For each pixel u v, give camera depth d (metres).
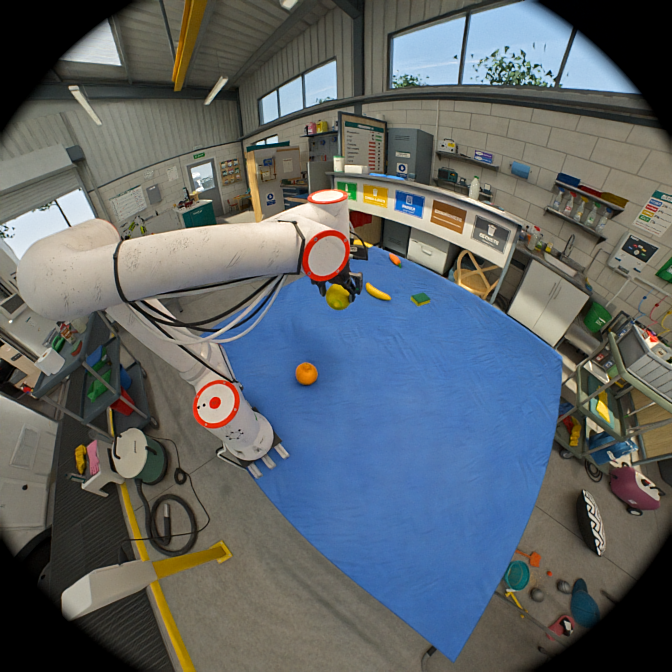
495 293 1.296
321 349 0.807
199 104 2.885
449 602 0.212
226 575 0.620
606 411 0.609
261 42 1.554
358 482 0.488
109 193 2.722
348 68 1.632
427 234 2.245
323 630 0.439
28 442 0.633
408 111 1.709
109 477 0.778
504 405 0.596
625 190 0.607
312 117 2.668
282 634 0.412
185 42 0.607
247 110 3.500
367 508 0.434
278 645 0.368
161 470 0.949
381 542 0.362
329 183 2.099
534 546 0.566
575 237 1.202
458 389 0.665
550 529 0.600
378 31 1.031
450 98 1.260
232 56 1.783
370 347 0.808
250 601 0.528
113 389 0.850
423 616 0.199
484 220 1.083
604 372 1.125
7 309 0.736
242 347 0.820
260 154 2.778
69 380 1.448
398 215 1.588
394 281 1.106
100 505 0.697
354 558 0.334
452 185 2.082
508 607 0.378
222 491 1.021
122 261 0.145
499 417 0.569
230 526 0.859
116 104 1.647
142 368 1.584
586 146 0.675
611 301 1.015
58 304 0.103
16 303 0.842
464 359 0.750
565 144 0.799
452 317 0.914
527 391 0.616
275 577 0.657
